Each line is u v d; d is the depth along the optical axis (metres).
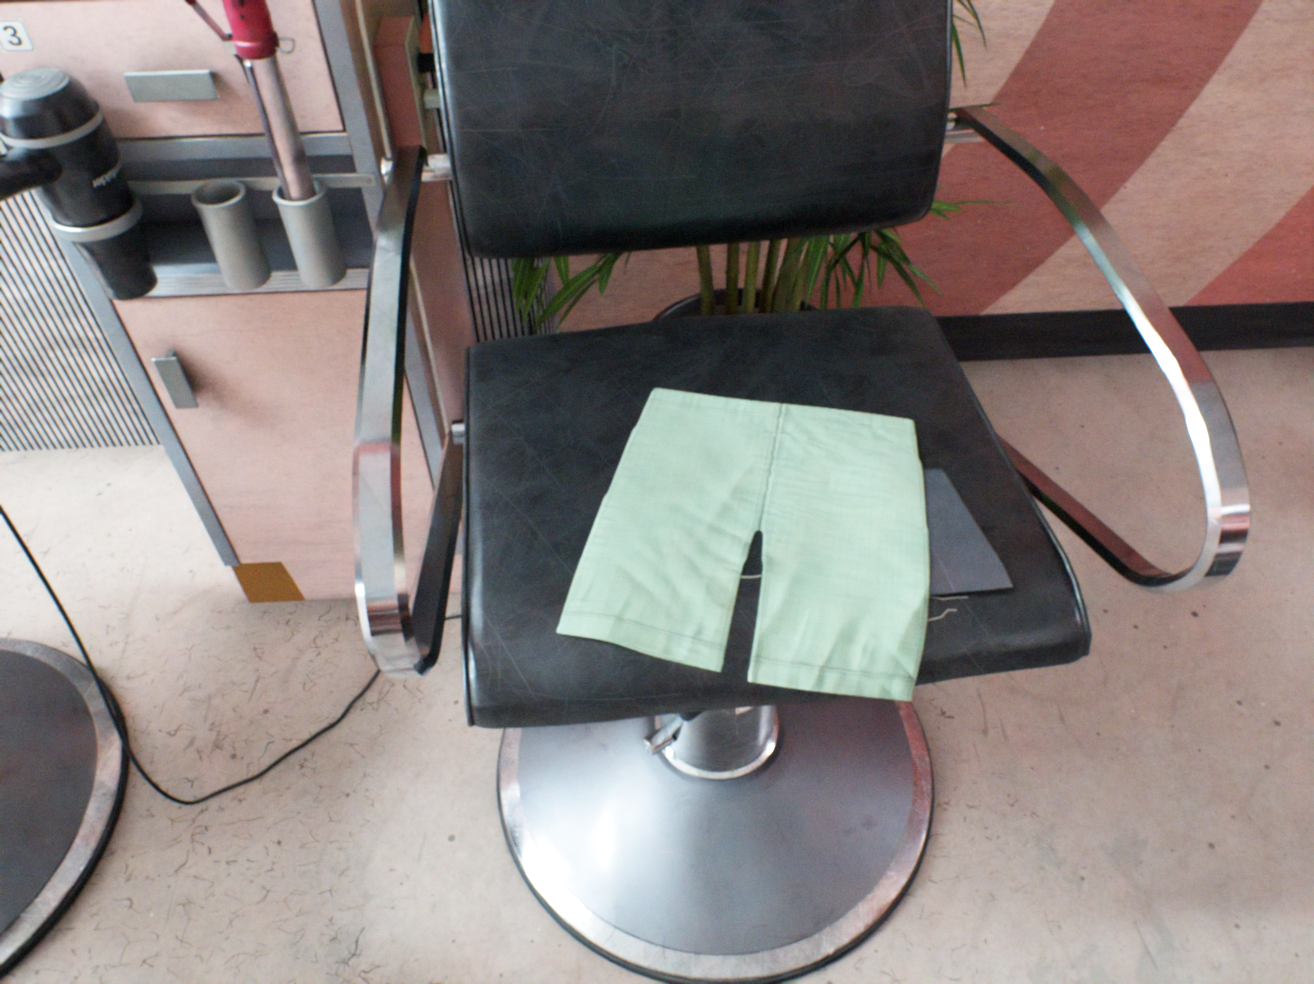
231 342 1.185
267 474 1.345
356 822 1.320
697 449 0.939
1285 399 1.859
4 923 1.204
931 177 0.997
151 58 0.942
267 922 1.234
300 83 0.967
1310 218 1.762
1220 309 1.894
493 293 1.610
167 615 1.548
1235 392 1.873
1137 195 1.709
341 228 1.175
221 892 1.259
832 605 0.799
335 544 1.455
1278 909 1.235
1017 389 1.883
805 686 0.779
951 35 0.931
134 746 1.397
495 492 0.903
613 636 0.775
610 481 0.912
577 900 1.220
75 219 0.966
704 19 0.897
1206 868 1.270
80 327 1.607
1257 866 1.271
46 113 0.893
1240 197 1.723
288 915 1.240
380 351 0.697
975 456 0.931
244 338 1.181
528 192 0.951
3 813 1.266
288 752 1.383
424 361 1.234
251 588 1.535
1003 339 1.917
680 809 1.237
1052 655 0.810
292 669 1.480
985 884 1.259
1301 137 1.647
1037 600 0.813
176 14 0.915
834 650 0.781
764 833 1.227
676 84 0.912
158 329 1.165
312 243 1.034
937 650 0.794
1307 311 1.909
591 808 1.267
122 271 1.023
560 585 0.818
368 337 0.706
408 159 0.923
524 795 1.309
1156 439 1.790
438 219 1.381
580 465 0.925
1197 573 0.684
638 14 0.890
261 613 1.549
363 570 0.613
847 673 0.781
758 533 0.855
